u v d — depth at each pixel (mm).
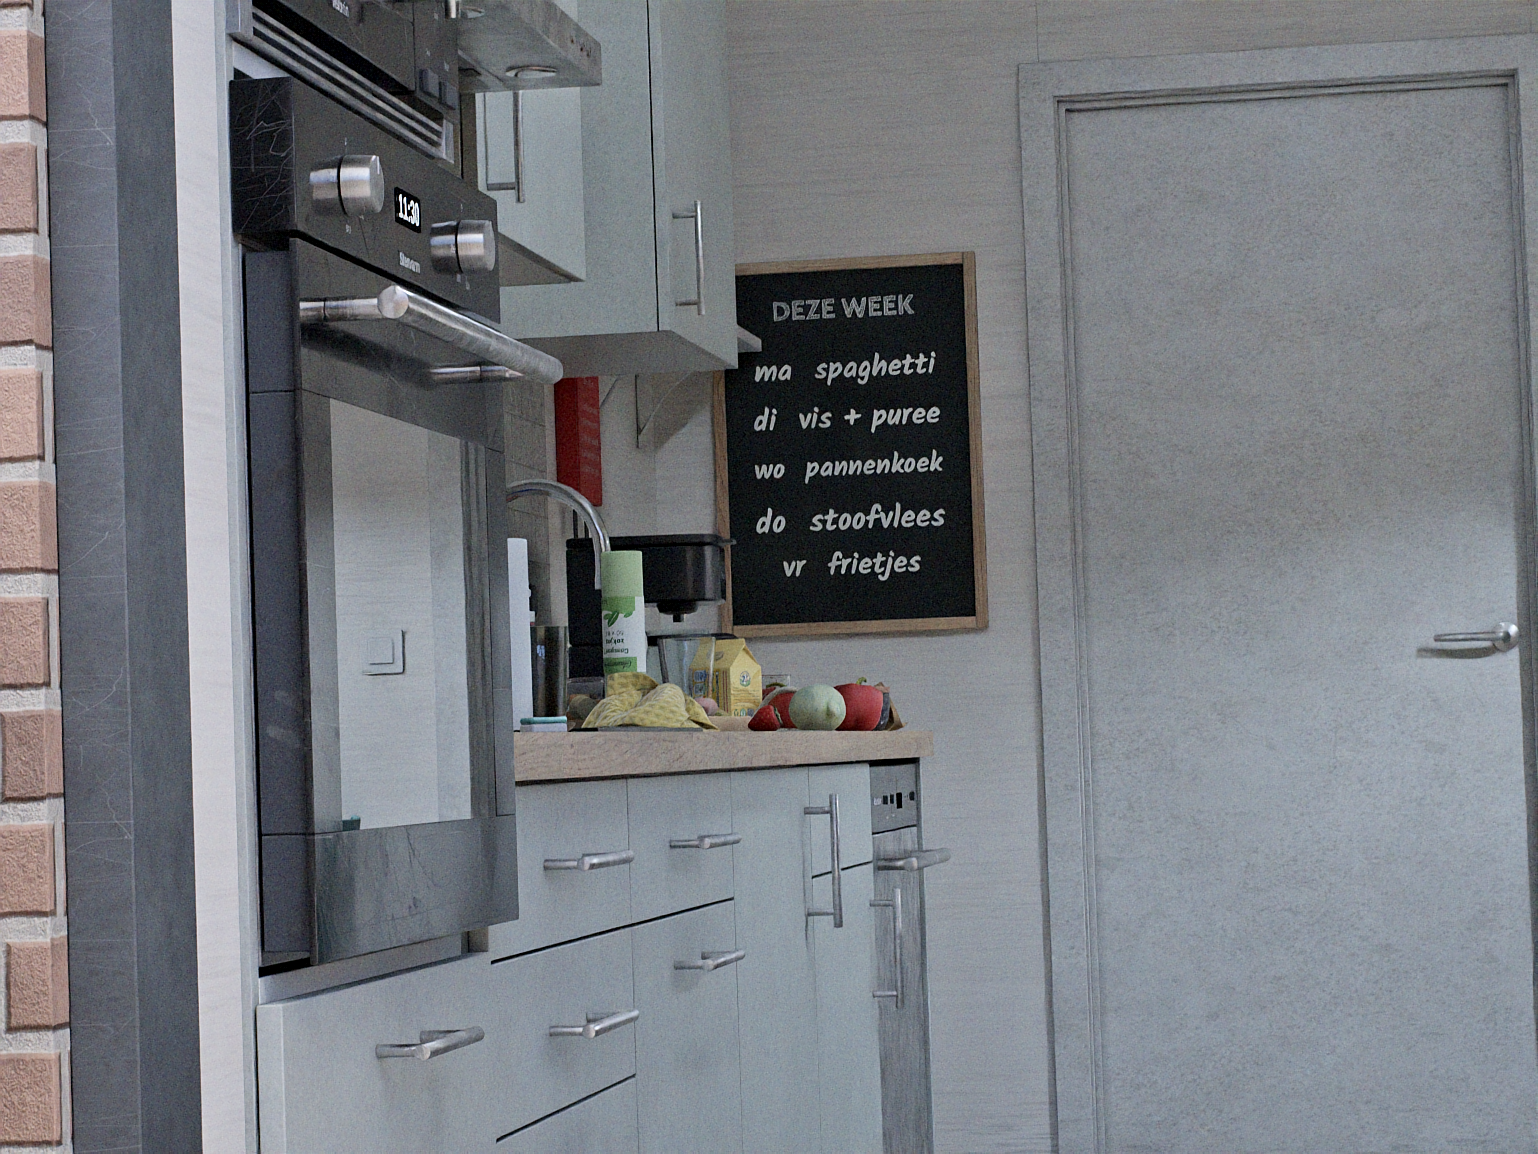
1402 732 6992
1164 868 7050
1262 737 7031
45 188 2104
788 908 4648
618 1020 3367
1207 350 7075
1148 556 7077
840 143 7138
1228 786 7037
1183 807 7049
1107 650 7082
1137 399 7092
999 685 7051
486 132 4391
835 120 7141
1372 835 6993
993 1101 7023
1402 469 7011
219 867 2370
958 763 7057
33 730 2069
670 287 5534
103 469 2096
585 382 6354
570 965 3384
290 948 2500
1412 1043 6967
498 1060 3094
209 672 2366
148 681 2120
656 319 5527
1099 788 7074
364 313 2561
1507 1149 6933
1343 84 7016
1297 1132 6993
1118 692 7076
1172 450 7078
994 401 7074
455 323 2675
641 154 5540
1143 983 7047
